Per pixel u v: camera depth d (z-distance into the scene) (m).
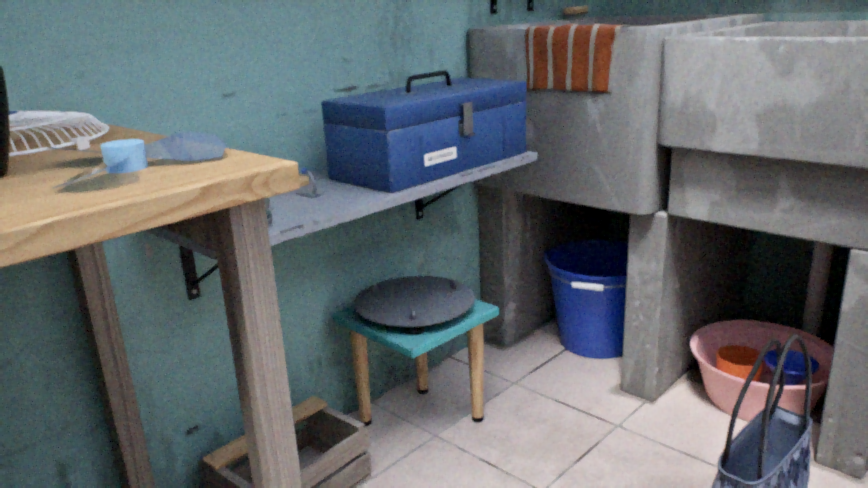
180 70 1.233
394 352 1.795
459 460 1.524
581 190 1.628
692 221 1.654
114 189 0.650
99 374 1.180
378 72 1.567
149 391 1.315
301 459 1.538
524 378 1.837
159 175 0.697
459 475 1.476
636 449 1.533
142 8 1.164
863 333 1.326
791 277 1.942
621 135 1.518
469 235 1.923
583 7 2.003
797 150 1.280
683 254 1.654
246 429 0.831
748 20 1.719
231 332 0.787
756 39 1.276
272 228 1.113
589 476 1.454
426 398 1.766
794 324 1.972
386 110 1.231
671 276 1.629
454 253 1.892
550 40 1.564
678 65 1.389
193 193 0.650
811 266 1.774
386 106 1.236
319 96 1.462
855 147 1.214
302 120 1.443
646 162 1.501
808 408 1.220
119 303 1.238
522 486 1.434
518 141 1.529
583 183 1.619
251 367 0.776
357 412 1.720
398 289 1.614
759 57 1.281
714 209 1.461
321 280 1.568
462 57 1.758
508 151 1.510
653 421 1.629
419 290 1.603
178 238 1.107
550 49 1.571
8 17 1.027
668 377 1.742
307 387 1.602
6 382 1.127
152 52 1.191
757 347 1.799
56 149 0.858
